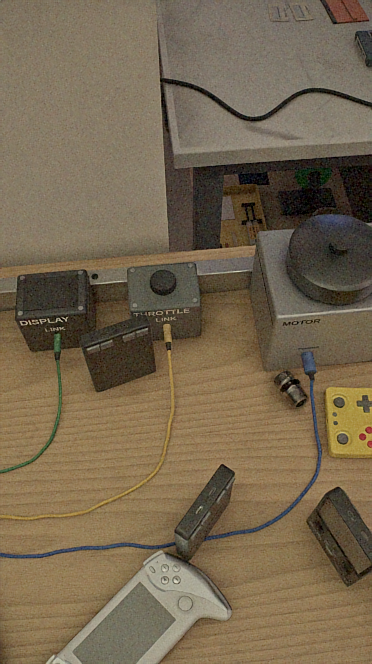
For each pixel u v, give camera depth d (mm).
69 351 794
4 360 789
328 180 1669
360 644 609
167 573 620
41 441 730
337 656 603
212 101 989
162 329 773
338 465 708
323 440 725
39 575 649
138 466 712
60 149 706
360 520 558
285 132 948
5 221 803
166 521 678
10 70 609
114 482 702
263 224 1709
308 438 727
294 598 633
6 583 645
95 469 711
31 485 702
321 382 765
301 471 706
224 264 808
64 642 614
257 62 1043
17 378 775
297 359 751
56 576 649
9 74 613
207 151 929
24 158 713
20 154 707
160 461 711
